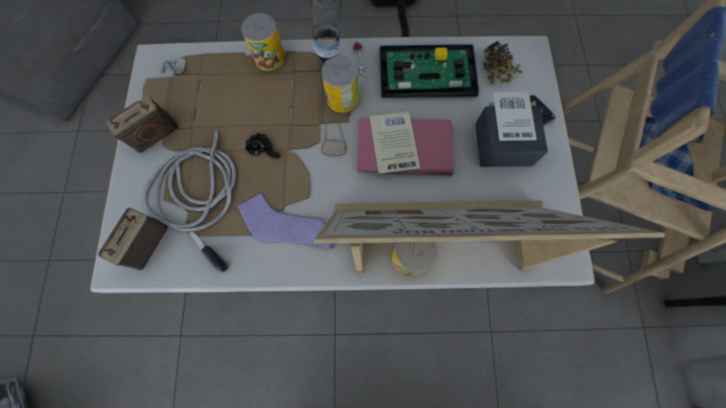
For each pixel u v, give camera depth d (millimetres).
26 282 1481
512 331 1410
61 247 1521
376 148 795
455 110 847
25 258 1509
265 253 758
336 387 1361
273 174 804
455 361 1381
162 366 1387
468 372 1370
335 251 758
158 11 1865
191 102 858
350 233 480
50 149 1651
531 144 739
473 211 711
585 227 493
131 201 794
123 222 697
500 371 1369
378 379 1367
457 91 856
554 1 1854
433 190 793
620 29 1802
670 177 795
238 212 781
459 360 1382
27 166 1629
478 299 1444
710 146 1011
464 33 1801
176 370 1382
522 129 748
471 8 1845
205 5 1871
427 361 1382
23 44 1392
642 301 1433
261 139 821
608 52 1763
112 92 1731
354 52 895
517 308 1433
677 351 1379
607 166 997
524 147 737
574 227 495
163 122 794
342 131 835
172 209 787
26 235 1538
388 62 871
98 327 1429
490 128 750
